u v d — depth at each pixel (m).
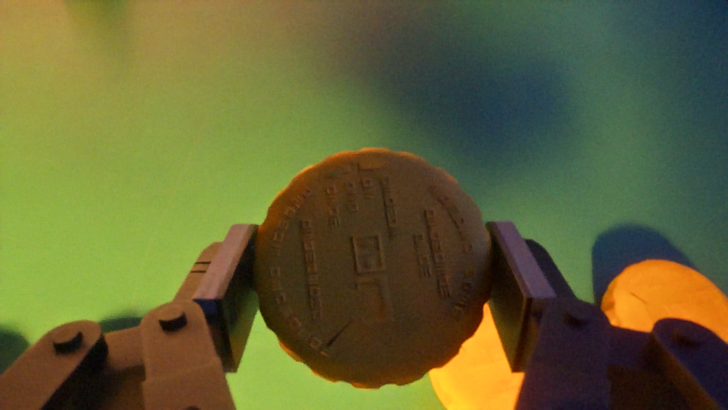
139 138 0.332
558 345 0.082
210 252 0.122
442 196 0.120
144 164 0.318
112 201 0.300
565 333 0.085
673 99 0.358
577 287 0.265
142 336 0.087
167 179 0.310
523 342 0.102
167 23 0.415
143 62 0.383
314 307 0.115
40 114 0.347
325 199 0.122
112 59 0.385
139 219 0.292
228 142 0.330
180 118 0.344
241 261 0.113
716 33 0.411
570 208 0.297
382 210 0.120
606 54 0.391
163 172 0.314
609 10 0.430
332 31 0.408
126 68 0.378
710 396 0.071
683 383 0.076
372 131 0.337
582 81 0.370
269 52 0.390
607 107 0.353
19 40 0.402
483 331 0.223
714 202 0.300
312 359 0.113
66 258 0.275
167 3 0.434
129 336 0.094
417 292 0.115
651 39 0.404
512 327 0.105
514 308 0.104
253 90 0.362
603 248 0.280
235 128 0.338
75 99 0.357
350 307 0.115
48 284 0.265
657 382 0.082
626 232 0.287
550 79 0.371
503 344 0.112
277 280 0.118
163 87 0.365
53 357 0.082
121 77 0.372
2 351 0.242
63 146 0.328
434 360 0.111
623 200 0.301
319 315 0.115
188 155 0.323
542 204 0.299
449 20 0.418
